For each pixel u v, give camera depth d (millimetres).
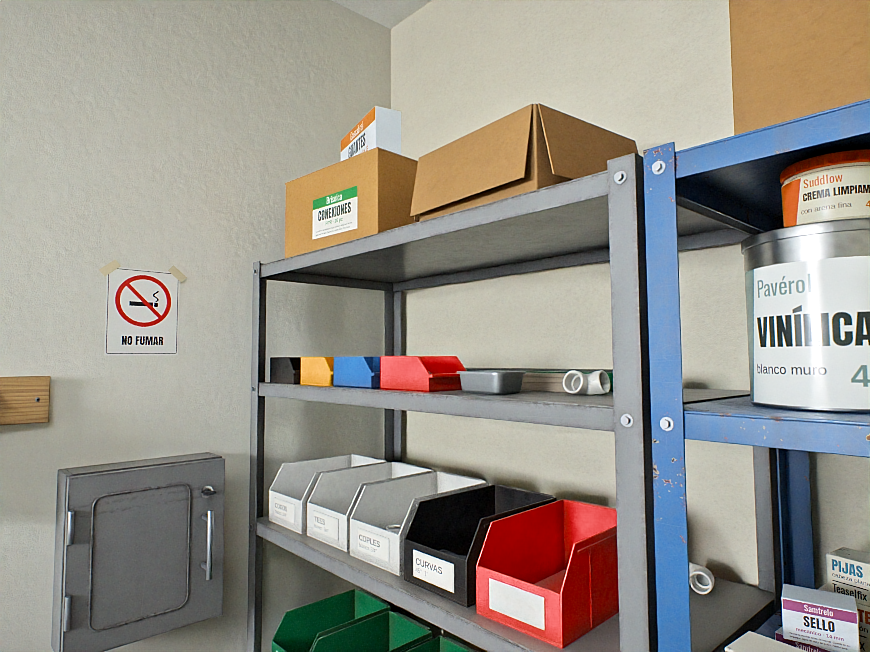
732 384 995
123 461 1210
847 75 566
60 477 1105
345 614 1465
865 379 556
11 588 1072
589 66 1236
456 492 1092
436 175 1028
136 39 1272
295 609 1372
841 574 743
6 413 1065
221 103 1396
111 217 1219
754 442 551
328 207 1250
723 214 778
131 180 1250
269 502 1333
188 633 1281
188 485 1201
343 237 1209
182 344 1304
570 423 705
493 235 1030
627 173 657
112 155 1227
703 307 1037
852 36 564
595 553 803
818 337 577
